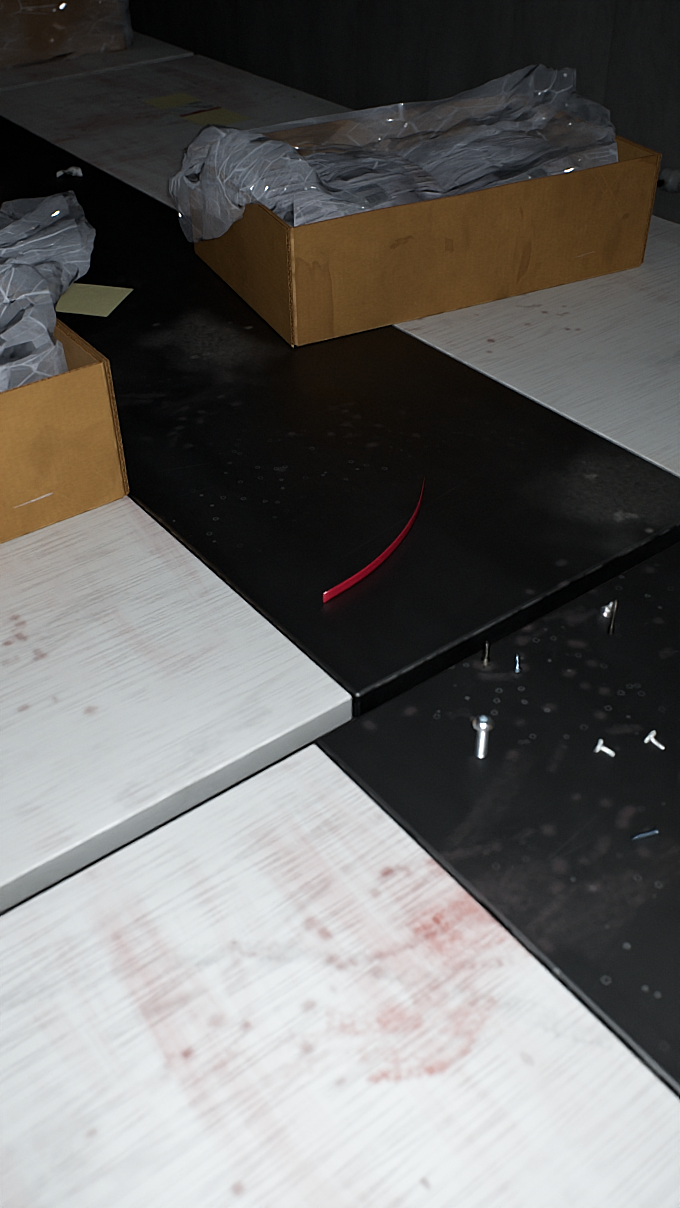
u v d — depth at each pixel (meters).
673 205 3.289
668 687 0.982
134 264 1.750
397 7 3.887
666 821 0.865
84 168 2.116
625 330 1.535
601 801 0.882
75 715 0.969
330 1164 0.668
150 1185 0.661
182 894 0.821
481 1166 0.666
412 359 1.481
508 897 0.813
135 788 0.902
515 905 0.808
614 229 1.638
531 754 0.922
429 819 0.871
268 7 4.465
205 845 0.855
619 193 1.605
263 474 1.267
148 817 0.895
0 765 0.925
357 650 1.028
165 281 1.697
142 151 2.190
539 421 1.347
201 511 1.211
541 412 1.364
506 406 1.377
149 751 0.934
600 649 1.023
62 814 0.882
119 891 0.824
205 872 0.836
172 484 1.254
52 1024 0.742
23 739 0.948
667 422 1.339
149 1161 0.672
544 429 1.332
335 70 4.282
